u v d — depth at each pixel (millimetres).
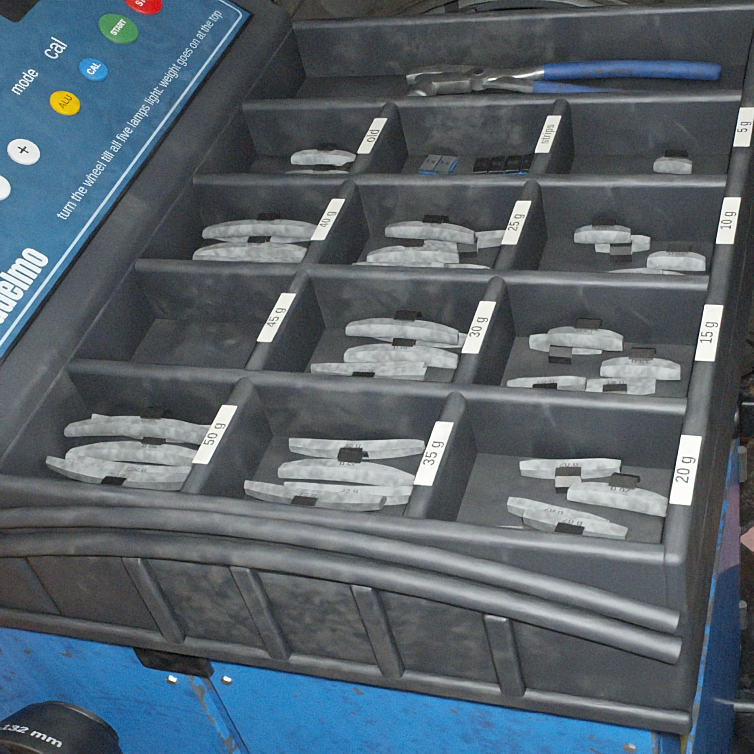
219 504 631
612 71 934
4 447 697
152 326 835
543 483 661
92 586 726
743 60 917
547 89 928
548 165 804
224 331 815
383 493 669
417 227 816
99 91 867
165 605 707
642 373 697
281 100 931
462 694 674
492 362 703
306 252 783
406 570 613
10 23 867
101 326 779
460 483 658
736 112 818
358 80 1024
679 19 909
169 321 836
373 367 723
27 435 714
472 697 673
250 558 636
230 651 720
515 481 666
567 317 727
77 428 742
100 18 905
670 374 692
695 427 601
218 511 630
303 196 853
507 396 650
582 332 708
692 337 709
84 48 884
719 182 747
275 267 776
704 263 754
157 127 871
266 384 700
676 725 631
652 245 788
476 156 905
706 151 845
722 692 1121
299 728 826
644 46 933
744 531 1604
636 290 697
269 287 785
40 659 871
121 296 798
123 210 819
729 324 691
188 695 841
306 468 693
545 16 940
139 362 735
